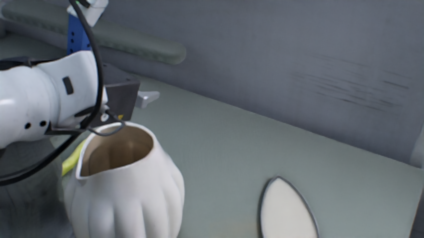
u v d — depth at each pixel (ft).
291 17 4.026
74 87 1.884
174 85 5.102
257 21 4.200
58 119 1.915
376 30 3.747
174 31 4.698
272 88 4.521
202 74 4.833
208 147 4.180
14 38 5.474
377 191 3.827
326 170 3.991
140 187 2.737
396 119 4.090
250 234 3.507
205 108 4.576
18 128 1.791
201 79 4.876
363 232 3.532
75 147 4.164
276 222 3.579
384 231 3.541
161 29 4.762
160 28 4.761
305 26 4.011
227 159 4.074
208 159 4.071
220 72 4.710
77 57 1.878
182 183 3.069
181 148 4.167
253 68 4.497
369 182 3.897
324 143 4.233
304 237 3.482
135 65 5.212
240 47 4.436
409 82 3.854
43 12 4.825
